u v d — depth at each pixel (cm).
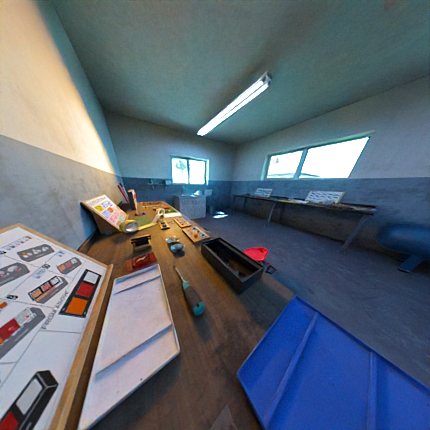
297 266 132.3
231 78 126.2
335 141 192.6
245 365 19.3
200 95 151.2
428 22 81.1
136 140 219.8
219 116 170.5
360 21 81.1
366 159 161.0
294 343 22.1
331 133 184.0
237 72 119.4
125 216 99.7
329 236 209.4
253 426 14.6
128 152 219.8
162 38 92.2
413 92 127.3
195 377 18.2
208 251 44.0
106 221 64.9
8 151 28.7
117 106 175.5
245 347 21.6
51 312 20.8
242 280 31.2
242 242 185.1
